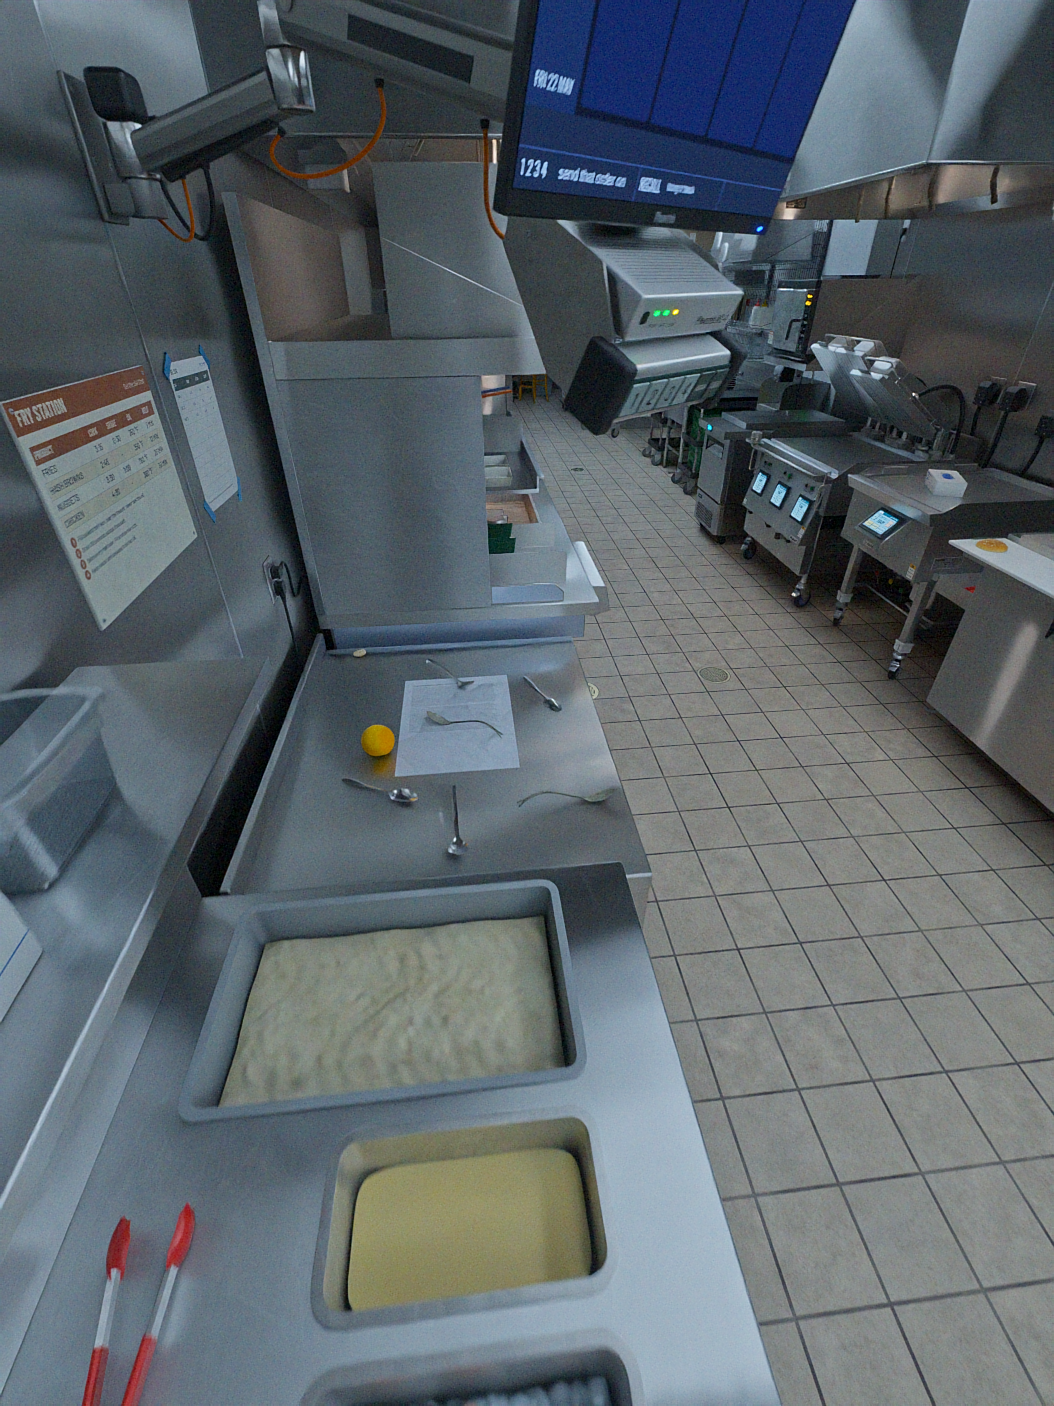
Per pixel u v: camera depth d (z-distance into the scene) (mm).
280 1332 610
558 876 1074
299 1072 872
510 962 1012
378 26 716
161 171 937
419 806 1362
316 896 1043
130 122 911
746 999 1814
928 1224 1380
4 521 716
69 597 823
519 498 3241
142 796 583
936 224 3680
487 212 765
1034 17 1771
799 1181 1447
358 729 1598
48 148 840
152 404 1070
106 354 947
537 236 622
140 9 1130
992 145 1928
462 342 1548
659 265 645
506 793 1394
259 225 1504
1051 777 2239
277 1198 699
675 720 2965
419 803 1369
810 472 3623
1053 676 2206
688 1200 694
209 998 896
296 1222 681
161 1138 749
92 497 880
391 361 1555
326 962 1012
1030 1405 1157
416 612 1952
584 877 1071
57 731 670
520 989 970
